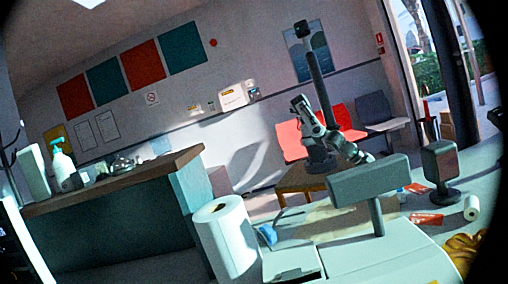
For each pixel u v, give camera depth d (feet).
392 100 9.789
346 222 2.244
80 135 11.428
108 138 11.295
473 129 6.165
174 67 10.413
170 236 2.857
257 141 10.646
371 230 1.536
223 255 1.586
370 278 1.162
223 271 1.616
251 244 1.674
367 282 1.149
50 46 8.277
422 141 7.226
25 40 7.040
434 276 1.020
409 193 2.279
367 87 9.846
